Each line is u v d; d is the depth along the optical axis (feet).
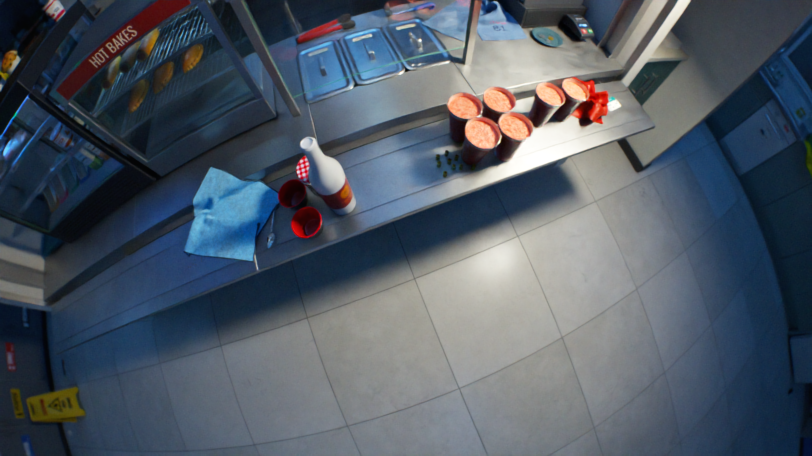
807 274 3.412
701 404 3.928
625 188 5.629
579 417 4.175
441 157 2.664
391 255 5.195
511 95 2.381
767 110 3.893
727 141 5.756
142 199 2.385
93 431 3.419
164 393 4.163
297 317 4.834
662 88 4.128
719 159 6.037
